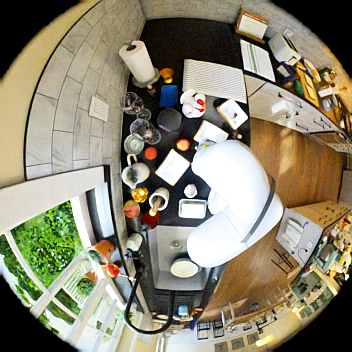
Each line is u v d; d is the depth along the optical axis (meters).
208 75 0.488
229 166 0.139
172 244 0.948
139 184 0.597
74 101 0.229
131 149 0.563
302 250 0.887
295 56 0.251
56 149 0.206
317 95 0.408
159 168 0.530
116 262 0.506
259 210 0.135
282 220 1.525
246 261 1.700
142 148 0.546
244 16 0.216
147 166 0.570
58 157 0.216
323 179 1.373
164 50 0.470
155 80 0.500
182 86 0.512
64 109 0.202
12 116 0.058
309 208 1.252
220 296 1.921
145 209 0.616
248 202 0.138
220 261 0.151
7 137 0.060
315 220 0.878
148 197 0.605
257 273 1.765
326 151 1.271
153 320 0.866
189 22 0.400
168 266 0.975
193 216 0.567
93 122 0.341
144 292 0.757
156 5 0.238
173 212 0.611
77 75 0.197
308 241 0.836
